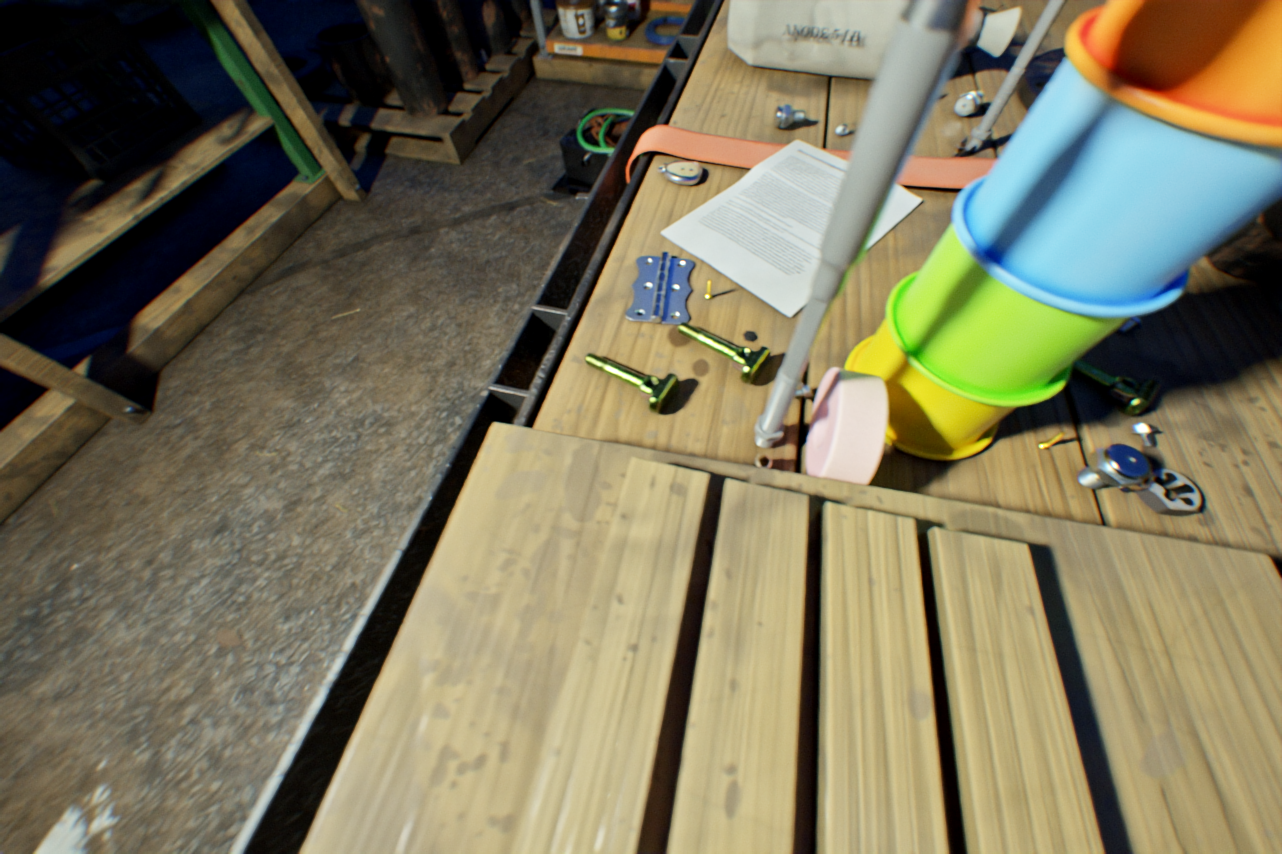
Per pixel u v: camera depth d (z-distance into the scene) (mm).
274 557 969
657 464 215
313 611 911
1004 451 296
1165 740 171
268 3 2760
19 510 1030
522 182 1715
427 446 1110
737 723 160
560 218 1594
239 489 1053
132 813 747
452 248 1511
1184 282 183
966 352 224
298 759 235
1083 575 204
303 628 894
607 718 161
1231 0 115
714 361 339
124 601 924
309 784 246
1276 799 162
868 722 160
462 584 204
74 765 781
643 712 162
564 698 165
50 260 1055
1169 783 165
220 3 1176
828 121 535
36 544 988
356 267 1464
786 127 510
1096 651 187
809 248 403
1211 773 166
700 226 425
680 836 144
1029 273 183
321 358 1262
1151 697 179
